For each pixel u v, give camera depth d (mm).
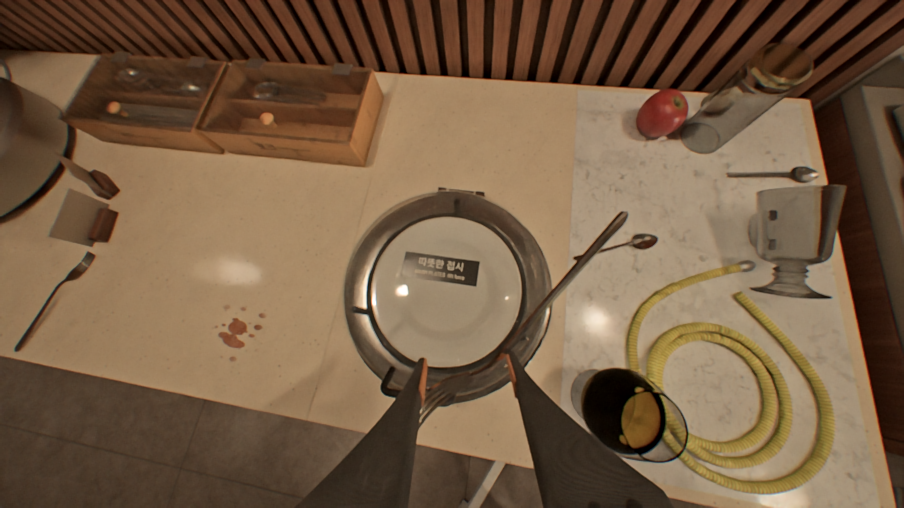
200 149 550
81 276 508
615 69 508
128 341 468
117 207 543
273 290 474
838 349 390
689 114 508
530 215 478
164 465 1219
